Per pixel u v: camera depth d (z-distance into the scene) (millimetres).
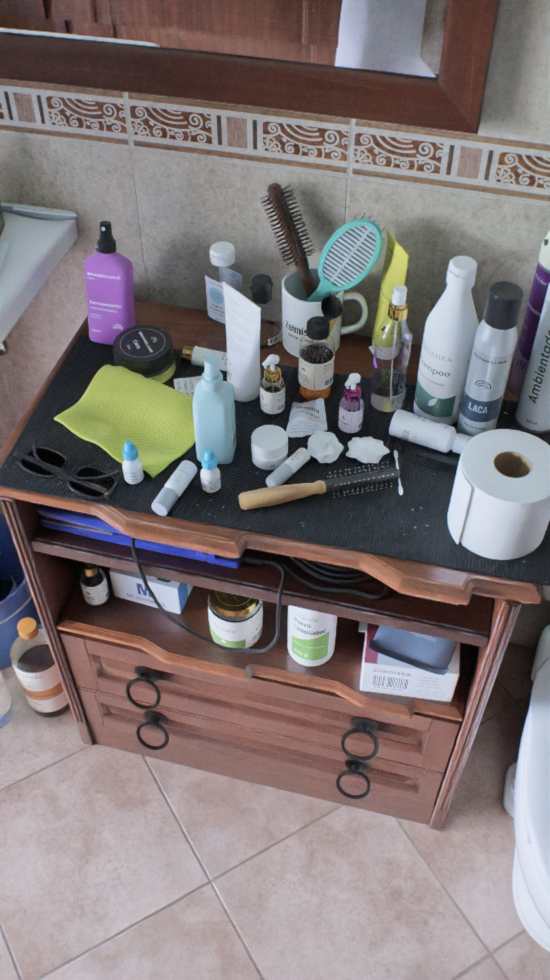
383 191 1183
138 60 1105
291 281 1274
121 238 1343
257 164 1200
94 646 1402
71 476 1117
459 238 1205
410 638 1269
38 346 1552
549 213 1147
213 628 1328
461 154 1120
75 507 1128
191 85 1111
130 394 1211
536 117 1063
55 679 1626
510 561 1054
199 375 1269
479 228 1187
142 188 1271
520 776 1240
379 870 1525
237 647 1336
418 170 1150
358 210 1213
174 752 1617
